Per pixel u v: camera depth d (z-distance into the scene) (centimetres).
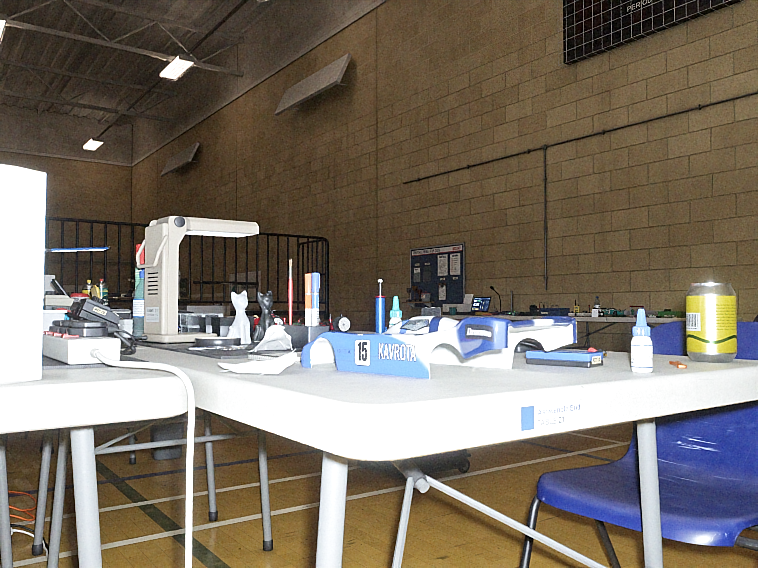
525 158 830.4
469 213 912.4
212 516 253.0
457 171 934.3
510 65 854.5
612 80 728.6
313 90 1205.1
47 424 66.9
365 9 1129.3
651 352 79.6
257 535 237.3
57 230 2195.7
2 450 178.6
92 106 1812.6
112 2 1380.2
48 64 1779.1
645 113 694.7
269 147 1433.4
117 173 2312.3
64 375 76.6
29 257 70.3
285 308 1357.7
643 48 698.2
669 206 670.7
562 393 64.3
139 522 251.8
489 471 330.3
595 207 743.6
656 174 683.1
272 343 114.5
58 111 2195.8
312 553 219.8
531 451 377.1
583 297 754.7
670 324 161.0
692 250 650.0
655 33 687.5
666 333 160.4
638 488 134.4
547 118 802.7
